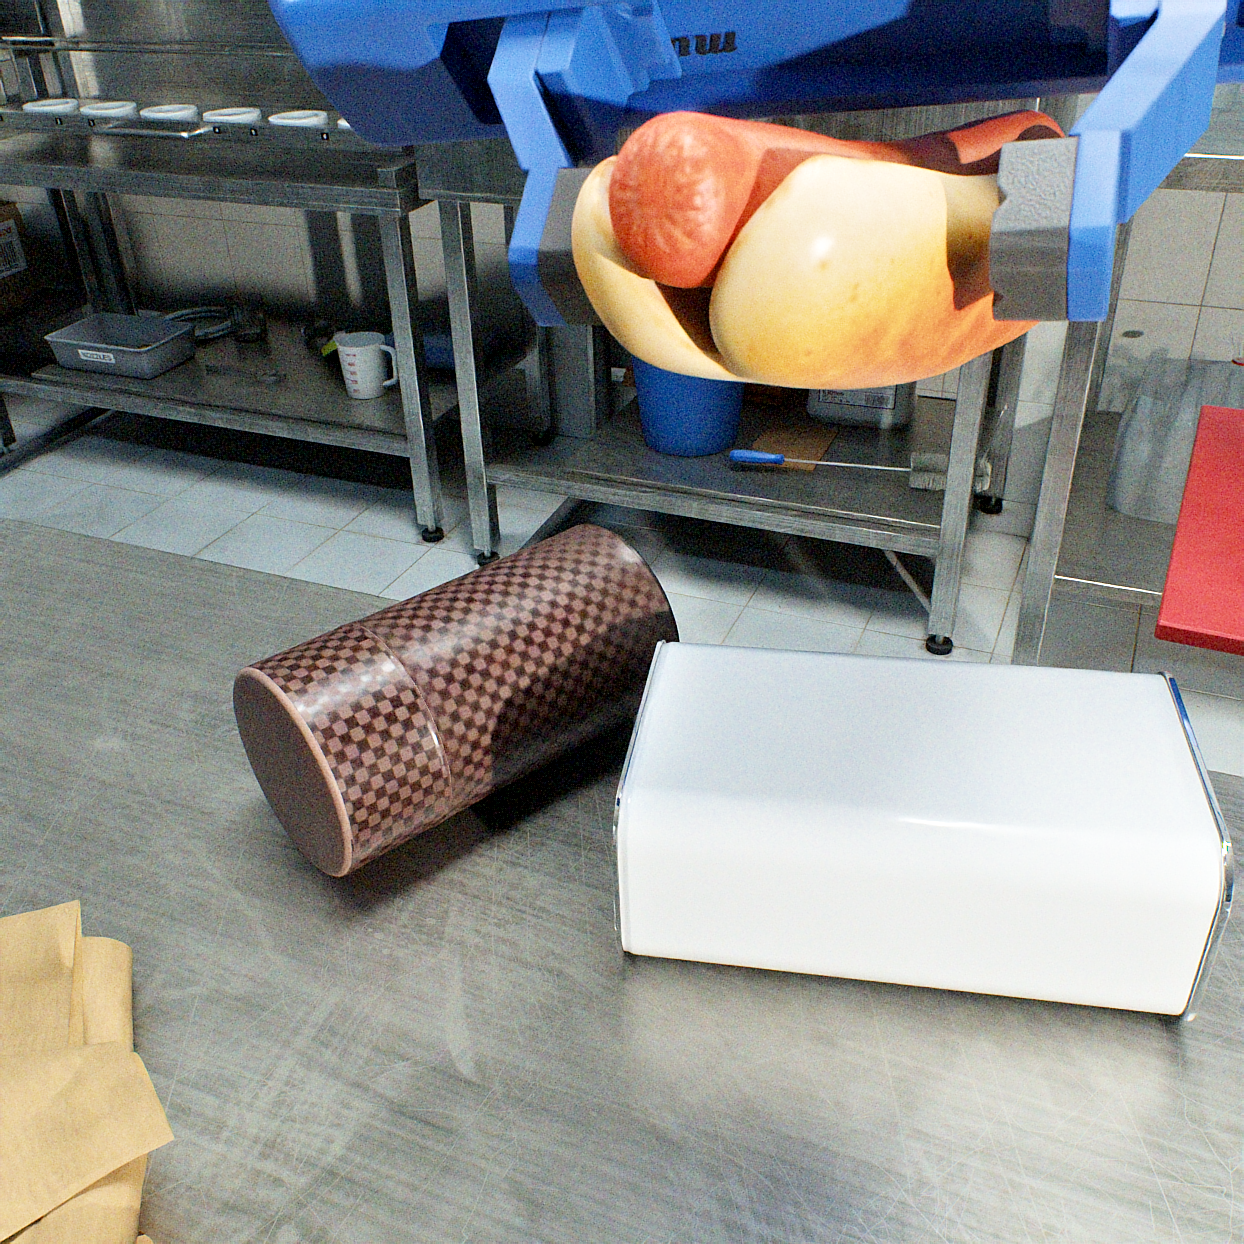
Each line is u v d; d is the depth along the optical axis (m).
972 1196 0.340
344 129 2.106
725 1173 0.348
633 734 0.406
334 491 2.569
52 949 0.394
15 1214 0.295
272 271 2.864
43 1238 0.292
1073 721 0.404
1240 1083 0.368
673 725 0.410
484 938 0.427
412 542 2.368
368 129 0.231
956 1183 0.343
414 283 2.120
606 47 0.202
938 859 0.363
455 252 1.967
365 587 2.229
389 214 2.015
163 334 2.678
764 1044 0.385
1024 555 2.246
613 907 0.437
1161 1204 0.336
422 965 0.417
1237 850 0.450
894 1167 0.348
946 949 0.378
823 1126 0.360
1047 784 0.378
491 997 0.405
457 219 1.936
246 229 2.834
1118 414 2.262
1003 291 0.162
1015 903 0.363
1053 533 1.699
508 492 2.537
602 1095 0.371
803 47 0.200
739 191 0.146
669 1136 0.359
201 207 2.854
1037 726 0.402
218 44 2.323
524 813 0.481
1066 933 0.366
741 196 0.147
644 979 0.409
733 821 0.374
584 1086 0.374
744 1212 0.338
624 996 0.403
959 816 0.367
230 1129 0.366
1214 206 2.033
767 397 2.332
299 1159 0.357
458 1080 0.378
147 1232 0.339
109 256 2.852
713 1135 0.359
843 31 0.196
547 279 0.182
